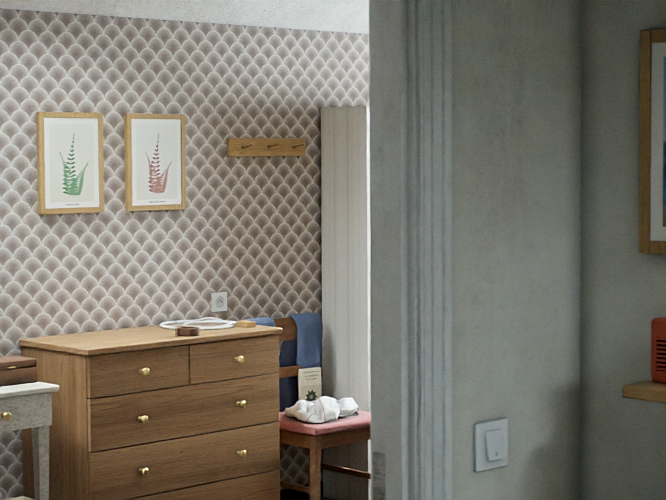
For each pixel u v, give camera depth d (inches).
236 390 244.08
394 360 98.52
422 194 97.35
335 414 256.62
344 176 275.15
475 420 102.28
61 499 231.14
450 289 99.26
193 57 258.94
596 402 109.03
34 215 238.66
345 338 276.95
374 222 100.05
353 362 275.77
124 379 228.89
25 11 236.05
